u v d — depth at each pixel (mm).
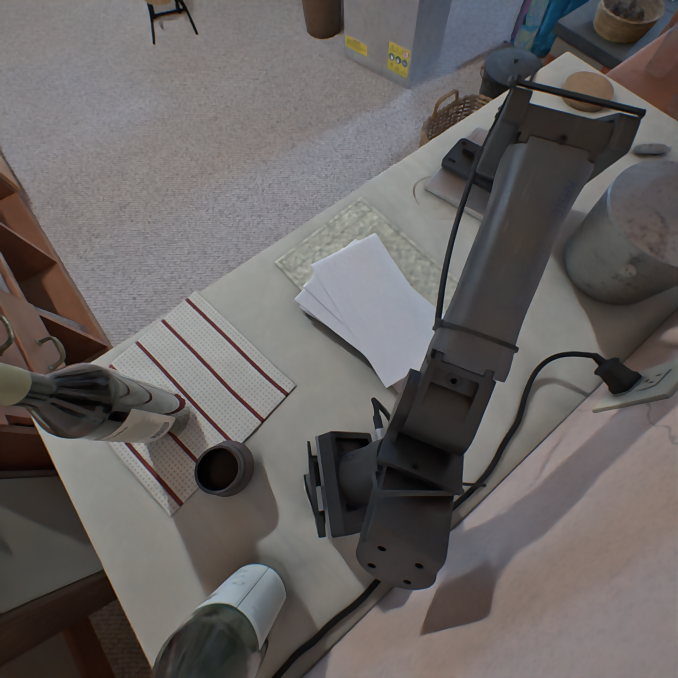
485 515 429
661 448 286
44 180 1804
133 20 2244
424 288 583
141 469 495
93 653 1099
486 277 261
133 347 557
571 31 1548
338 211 644
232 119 1935
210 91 2013
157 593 445
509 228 257
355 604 433
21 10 2295
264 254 615
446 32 2164
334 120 1923
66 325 1199
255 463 497
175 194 1762
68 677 1010
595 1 1612
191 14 2258
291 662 414
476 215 628
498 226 259
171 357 551
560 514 311
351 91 1998
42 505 757
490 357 260
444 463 289
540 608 233
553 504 334
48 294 1466
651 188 470
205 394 531
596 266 524
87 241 1673
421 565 257
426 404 267
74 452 505
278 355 551
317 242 617
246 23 2219
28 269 1462
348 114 1937
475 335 261
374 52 1954
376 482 285
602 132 242
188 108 1968
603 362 436
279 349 554
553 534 293
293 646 425
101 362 551
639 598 187
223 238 1669
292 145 1864
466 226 629
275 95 1995
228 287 593
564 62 773
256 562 430
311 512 475
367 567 277
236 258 1630
